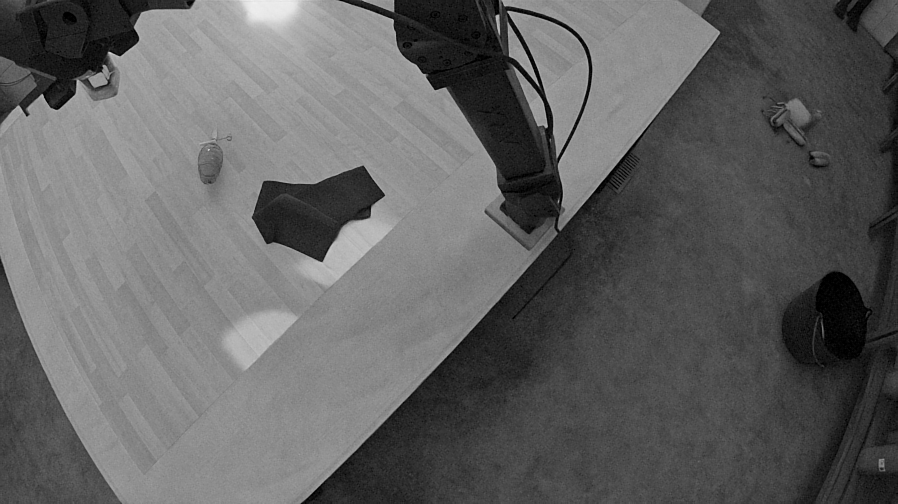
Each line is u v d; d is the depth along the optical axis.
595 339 1.330
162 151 0.615
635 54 0.772
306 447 0.486
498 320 1.330
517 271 0.592
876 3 2.192
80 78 0.287
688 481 1.172
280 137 0.639
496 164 0.451
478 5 0.252
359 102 0.672
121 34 0.347
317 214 0.572
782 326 1.392
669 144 1.639
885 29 2.262
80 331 0.497
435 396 1.232
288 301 0.550
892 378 1.029
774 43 2.032
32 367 1.086
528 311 1.348
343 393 0.516
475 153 0.655
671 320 1.371
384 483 1.126
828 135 1.809
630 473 1.178
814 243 1.544
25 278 0.510
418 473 1.145
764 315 1.403
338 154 0.635
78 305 0.510
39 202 0.560
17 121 0.616
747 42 1.985
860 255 1.553
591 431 1.223
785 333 1.354
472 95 0.348
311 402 0.507
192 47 0.700
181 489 0.442
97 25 0.217
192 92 0.661
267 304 0.546
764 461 1.198
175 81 0.668
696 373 1.308
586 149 0.675
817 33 2.190
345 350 0.535
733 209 1.558
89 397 0.465
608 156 0.675
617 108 0.714
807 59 2.038
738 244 1.502
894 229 1.645
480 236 0.607
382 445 1.167
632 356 1.318
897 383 0.995
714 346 1.347
